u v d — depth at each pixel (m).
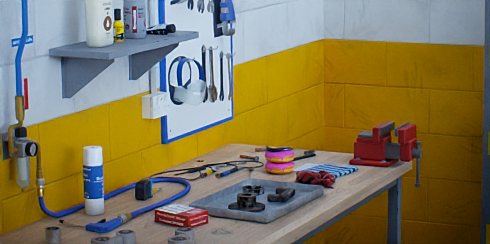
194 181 4.497
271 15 5.430
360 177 4.512
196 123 4.847
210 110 4.942
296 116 5.686
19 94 3.811
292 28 5.619
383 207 5.860
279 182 4.354
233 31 4.976
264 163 4.763
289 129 5.626
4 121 3.831
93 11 4.021
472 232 5.675
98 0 4.020
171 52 4.666
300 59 5.704
